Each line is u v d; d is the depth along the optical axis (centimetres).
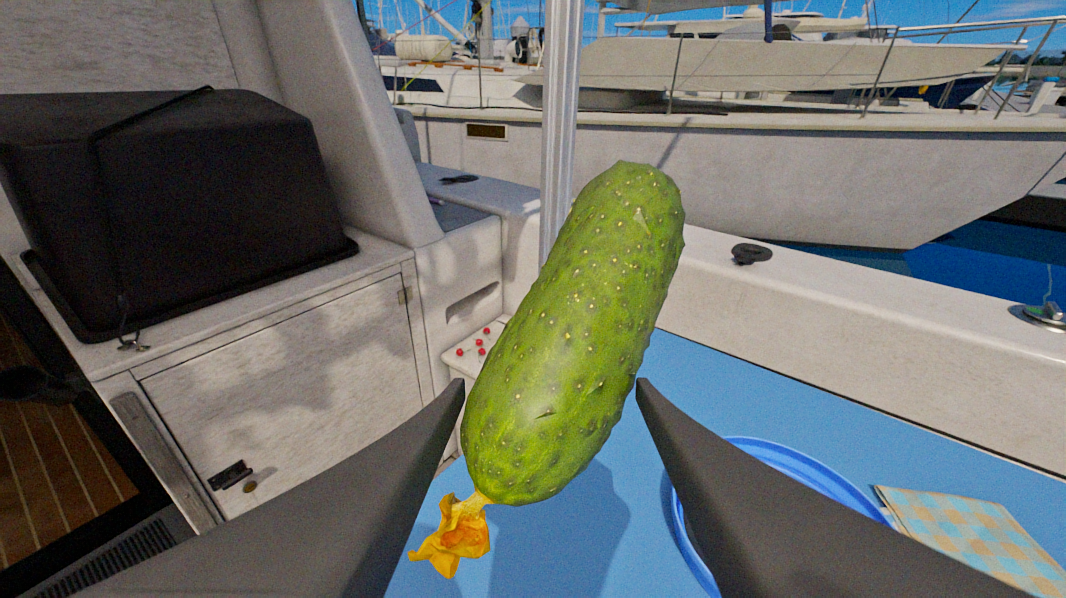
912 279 93.4
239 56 105.4
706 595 32.7
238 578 5.8
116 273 65.5
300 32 98.6
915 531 36.7
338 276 93.3
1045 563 34.9
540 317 12.8
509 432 11.2
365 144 101.5
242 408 84.6
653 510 38.8
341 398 103.8
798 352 93.8
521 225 128.3
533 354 12.0
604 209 14.8
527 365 11.9
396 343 112.7
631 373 13.2
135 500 135.2
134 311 73.4
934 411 82.8
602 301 12.7
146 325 74.2
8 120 61.9
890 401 86.7
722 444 9.3
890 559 6.0
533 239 127.7
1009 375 73.9
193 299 79.9
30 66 80.3
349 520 7.0
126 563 118.8
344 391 103.9
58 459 148.9
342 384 102.7
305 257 94.6
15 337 210.3
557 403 11.4
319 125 110.2
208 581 5.8
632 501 39.5
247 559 6.2
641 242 13.9
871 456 44.8
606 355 12.3
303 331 89.8
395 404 120.2
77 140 60.7
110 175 64.4
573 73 29.8
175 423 75.7
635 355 13.4
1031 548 36.0
